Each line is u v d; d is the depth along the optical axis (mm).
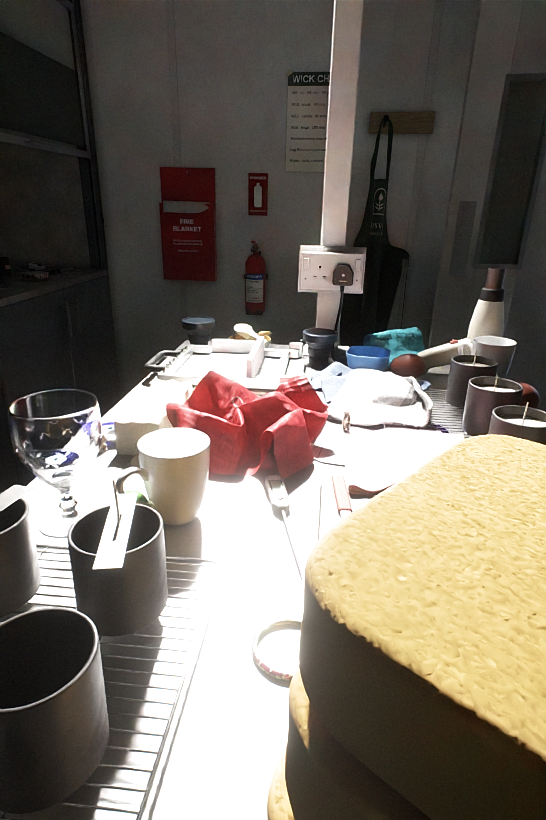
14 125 2096
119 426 787
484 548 184
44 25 2558
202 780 358
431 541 185
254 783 357
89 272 2774
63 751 316
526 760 115
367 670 141
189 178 2719
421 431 833
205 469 607
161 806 343
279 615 498
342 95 1148
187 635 473
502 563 177
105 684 426
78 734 322
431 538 187
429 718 130
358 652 142
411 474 233
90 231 2857
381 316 2862
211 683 428
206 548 591
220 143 2649
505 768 119
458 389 954
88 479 732
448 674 132
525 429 678
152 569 443
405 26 2390
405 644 140
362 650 141
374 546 179
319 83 2502
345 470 752
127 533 443
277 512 654
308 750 168
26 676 373
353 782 157
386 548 179
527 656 139
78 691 313
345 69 1130
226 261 2858
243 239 2805
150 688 423
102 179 2780
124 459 790
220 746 380
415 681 132
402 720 137
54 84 2371
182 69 2552
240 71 2526
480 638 144
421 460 743
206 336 1363
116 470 757
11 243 2928
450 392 972
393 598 156
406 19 2380
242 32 2470
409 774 140
